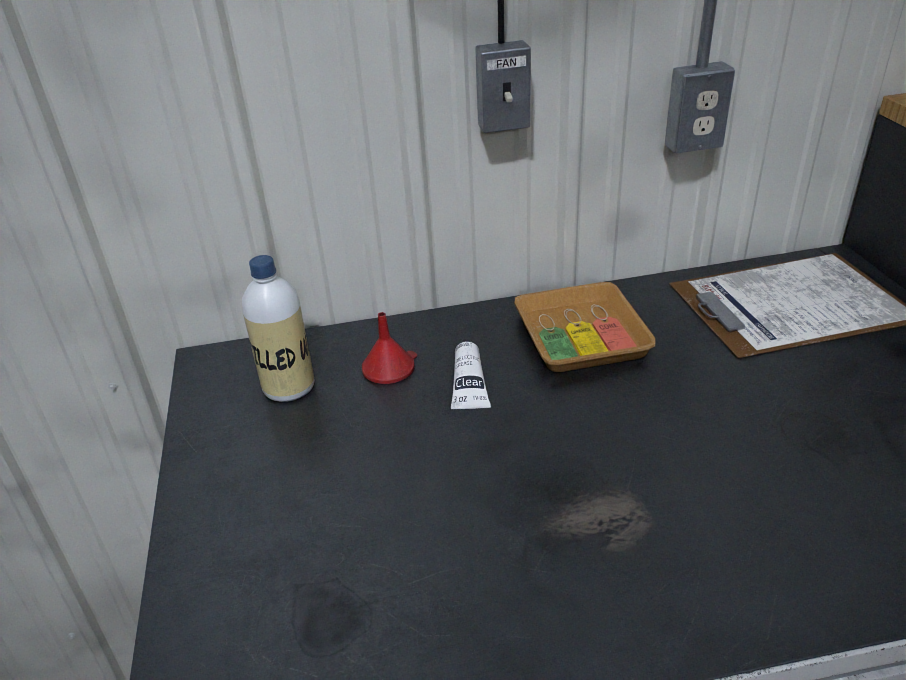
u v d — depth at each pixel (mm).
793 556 912
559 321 1316
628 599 877
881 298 1316
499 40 1130
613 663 816
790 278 1382
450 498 1012
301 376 1174
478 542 952
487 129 1174
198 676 831
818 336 1242
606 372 1205
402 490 1029
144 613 899
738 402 1132
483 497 1011
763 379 1171
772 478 1011
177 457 1105
